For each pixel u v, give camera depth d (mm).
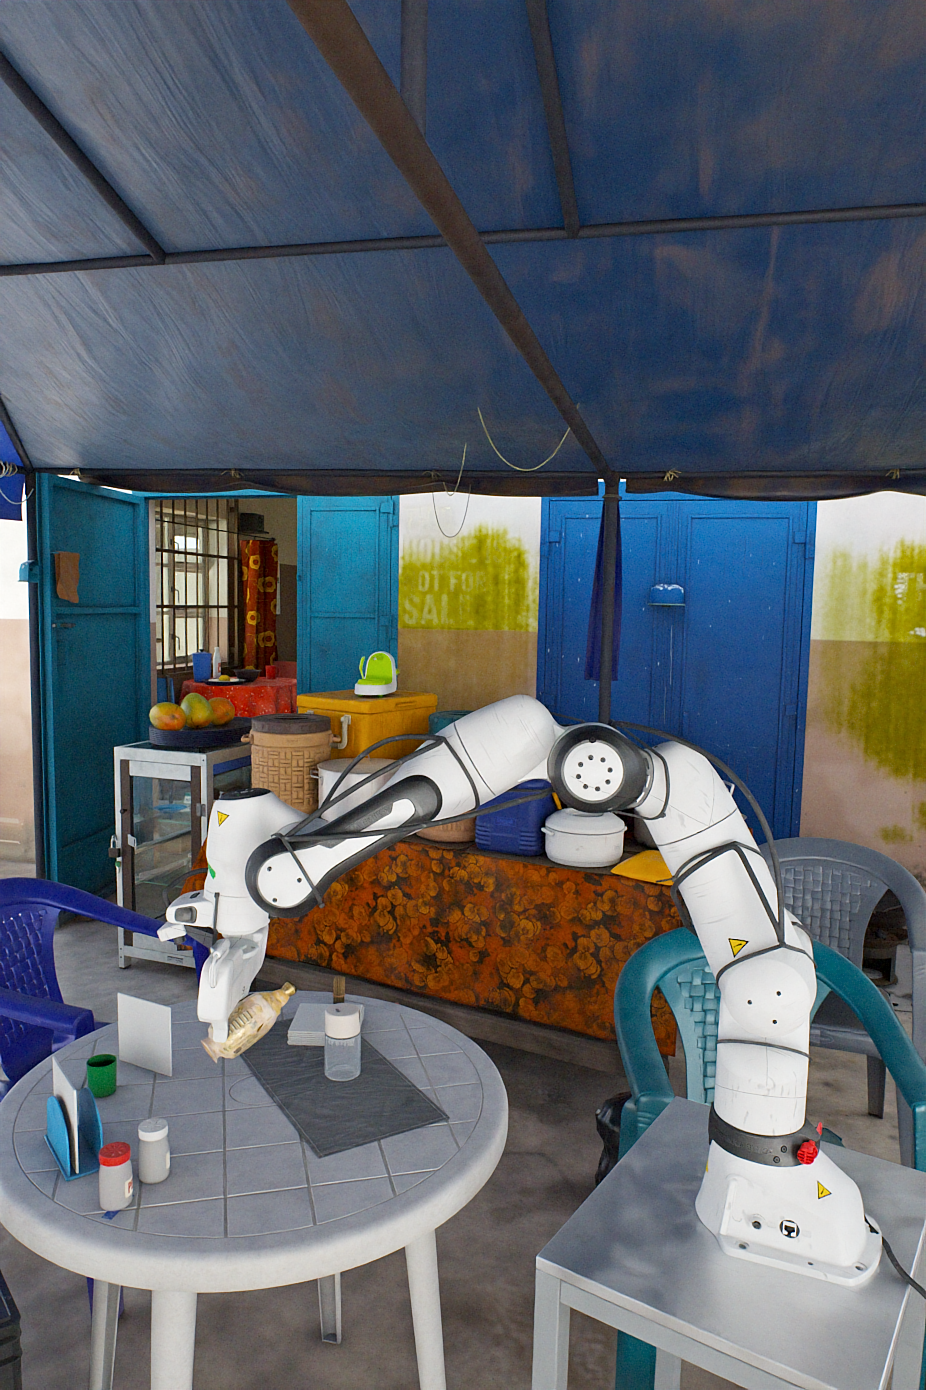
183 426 3523
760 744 4292
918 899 2591
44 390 3418
